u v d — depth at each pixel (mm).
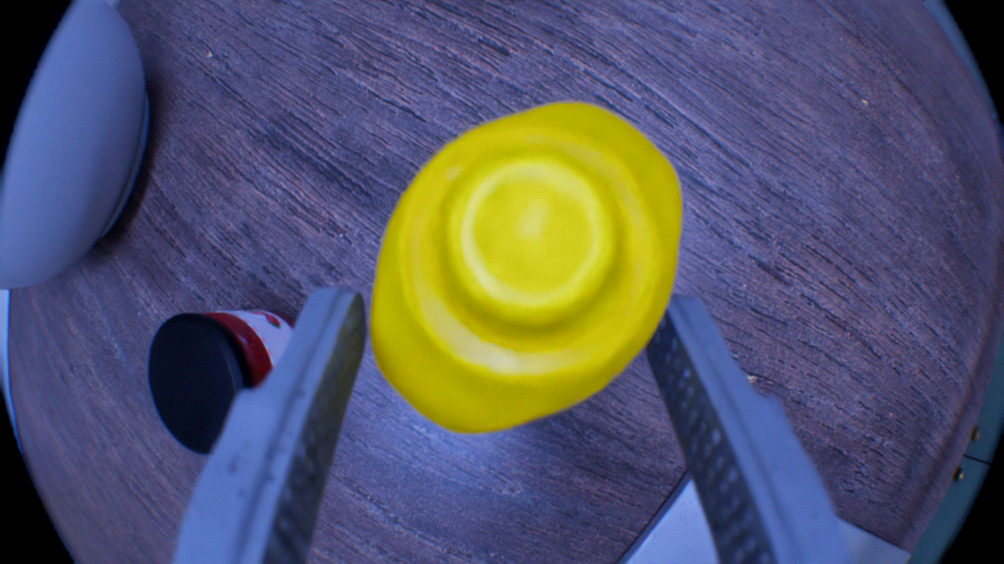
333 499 236
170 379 161
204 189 246
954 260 221
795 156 231
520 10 241
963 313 219
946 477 213
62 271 194
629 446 230
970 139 221
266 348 188
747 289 230
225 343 162
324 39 246
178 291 245
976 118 220
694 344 85
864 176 228
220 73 249
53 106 118
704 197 233
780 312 229
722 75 234
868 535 206
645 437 230
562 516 230
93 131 164
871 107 229
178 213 247
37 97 96
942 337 220
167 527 241
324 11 247
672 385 89
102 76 158
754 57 234
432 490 234
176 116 250
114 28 162
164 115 251
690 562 213
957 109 223
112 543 244
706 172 233
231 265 243
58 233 163
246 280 242
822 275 228
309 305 89
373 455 236
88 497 246
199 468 240
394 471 235
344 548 234
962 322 219
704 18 236
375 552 234
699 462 73
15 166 95
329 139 243
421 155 240
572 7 240
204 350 160
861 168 228
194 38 252
